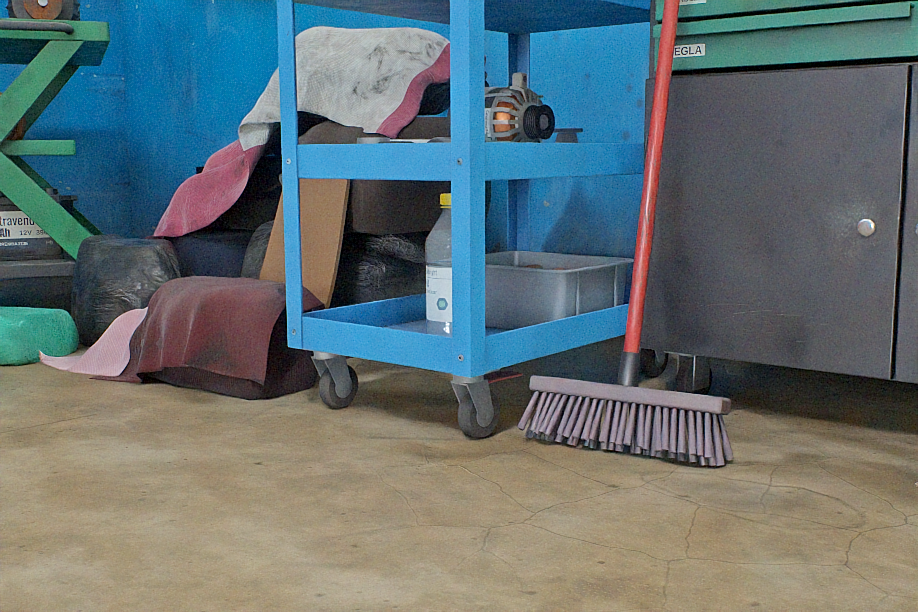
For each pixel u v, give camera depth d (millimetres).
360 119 2226
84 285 2357
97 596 1040
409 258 2340
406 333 1586
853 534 1196
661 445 1453
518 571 1095
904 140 1472
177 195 2539
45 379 2048
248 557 1138
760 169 1610
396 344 1603
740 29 1577
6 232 2759
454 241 1499
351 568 1106
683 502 1308
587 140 2705
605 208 2695
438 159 1504
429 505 1302
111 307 2305
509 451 1536
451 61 1463
